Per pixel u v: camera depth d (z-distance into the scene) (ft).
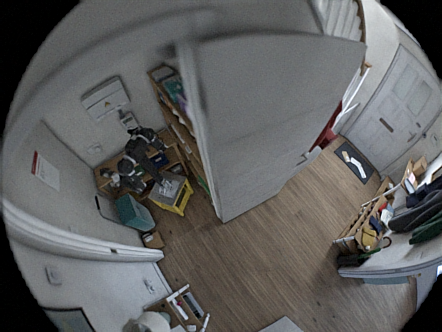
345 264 5.443
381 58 4.304
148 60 3.575
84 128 3.739
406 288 4.339
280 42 1.152
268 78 1.479
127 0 0.491
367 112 6.787
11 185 1.011
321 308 4.861
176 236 6.328
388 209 5.077
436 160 3.639
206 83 1.223
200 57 1.034
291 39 1.156
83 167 4.307
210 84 1.250
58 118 2.883
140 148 3.541
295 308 4.971
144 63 3.575
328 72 1.785
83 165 4.359
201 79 1.241
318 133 3.525
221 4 0.847
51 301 0.873
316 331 4.364
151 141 3.962
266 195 6.213
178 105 2.993
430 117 3.426
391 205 5.654
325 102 2.448
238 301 5.196
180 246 6.146
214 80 1.234
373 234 4.674
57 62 0.488
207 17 0.869
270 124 2.218
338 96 2.487
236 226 6.557
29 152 1.781
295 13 1.164
